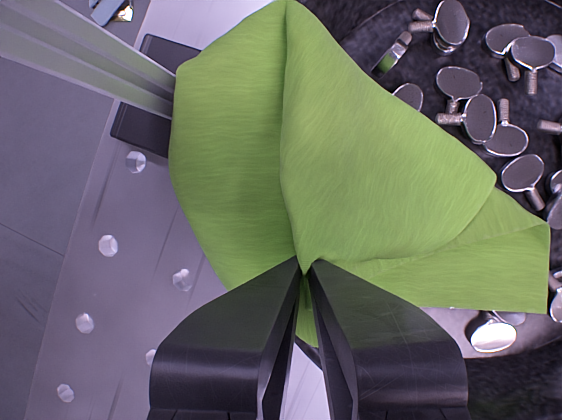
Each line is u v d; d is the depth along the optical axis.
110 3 1.095
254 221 0.177
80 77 0.125
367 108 0.179
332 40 0.168
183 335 0.077
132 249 0.232
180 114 0.176
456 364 0.067
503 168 0.193
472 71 0.199
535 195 0.190
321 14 0.184
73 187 1.161
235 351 0.072
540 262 0.187
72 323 0.241
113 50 0.135
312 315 0.138
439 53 0.198
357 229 0.150
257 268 0.177
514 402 0.175
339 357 0.084
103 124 1.138
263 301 0.096
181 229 0.227
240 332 0.079
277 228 0.179
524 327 0.200
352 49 0.207
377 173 0.174
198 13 0.220
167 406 0.069
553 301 0.185
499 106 0.193
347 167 0.160
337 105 0.159
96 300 0.238
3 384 1.240
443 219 0.179
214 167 0.179
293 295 0.119
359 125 0.172
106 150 0.232
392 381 0.066
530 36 0.181
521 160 0.191
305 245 0.132
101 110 1.137
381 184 0.172
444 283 0.198
